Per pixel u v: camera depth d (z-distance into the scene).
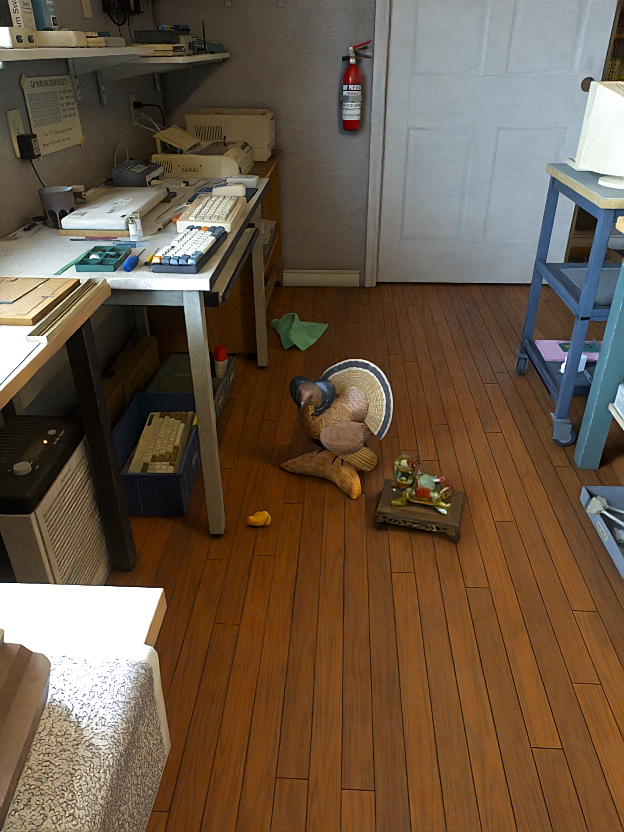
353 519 1.780
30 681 0.435
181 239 1.472
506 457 2.042
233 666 1.363
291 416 2.274
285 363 2.651
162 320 2.614
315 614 1.485
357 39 2.902
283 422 2.238
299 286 3.490
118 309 2.518
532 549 1.672
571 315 3.095
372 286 3.479
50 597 0.559
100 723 0.448
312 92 3.020
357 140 3.117
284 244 3.397
